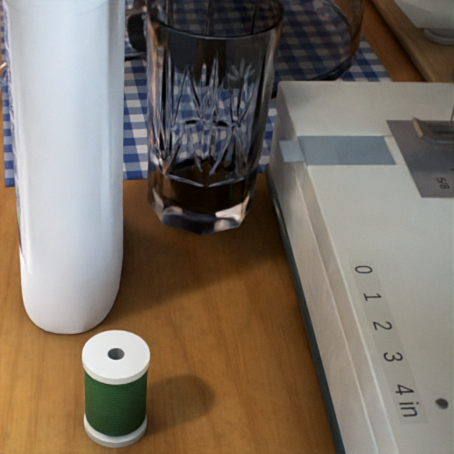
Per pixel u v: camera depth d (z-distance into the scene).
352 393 0.428
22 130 0.442
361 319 0.421
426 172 0.506
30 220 0.475
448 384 0.392
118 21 0.431
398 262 0.450
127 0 0.829
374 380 0.395
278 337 0.522
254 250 0.577
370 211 0.480
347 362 0.436
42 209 0.465
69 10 0.394
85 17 0.399
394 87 0.573
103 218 0.483
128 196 0.615
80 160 0.446
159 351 0.513
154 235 0.586
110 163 0.469
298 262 0.534
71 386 0.493
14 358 0.507
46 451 0.462
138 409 0.453
